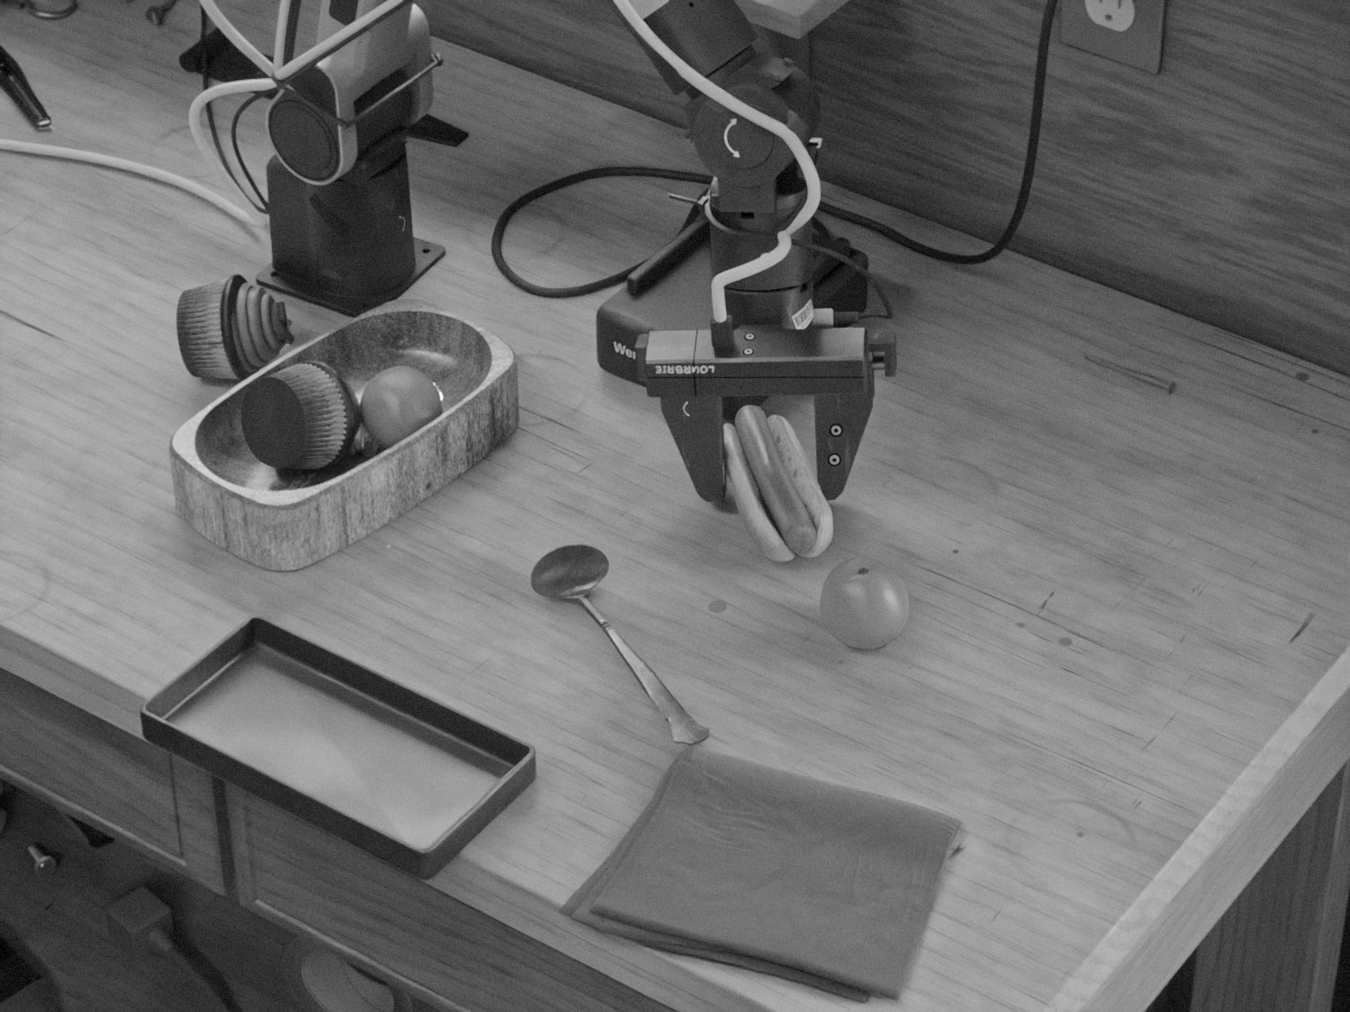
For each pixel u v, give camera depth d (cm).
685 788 191.7
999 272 231.1
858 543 209.4
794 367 200.3
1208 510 211.7
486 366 218.0
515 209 236.4
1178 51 217.4
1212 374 222.3
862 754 195.2
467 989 199.4
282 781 190.5
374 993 275.6
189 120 229.3
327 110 218.1
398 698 197.2
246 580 207.1
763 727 196.9
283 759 194.7
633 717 197.6
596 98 247.8
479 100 247.7
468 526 210.9
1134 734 196.3
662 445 216.9
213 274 231.4
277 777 190.7
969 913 185.6
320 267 228.1
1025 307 228.0
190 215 236.8
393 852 187.6
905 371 222.7
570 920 186.4
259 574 207.5
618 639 201.5
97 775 210.6
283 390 209.1
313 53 211.5
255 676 200.0
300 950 270.6
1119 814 191.3
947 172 233.4
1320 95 212.9
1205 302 226.3
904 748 195.5
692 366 200.7
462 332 219.3
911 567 207.7
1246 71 215.2
